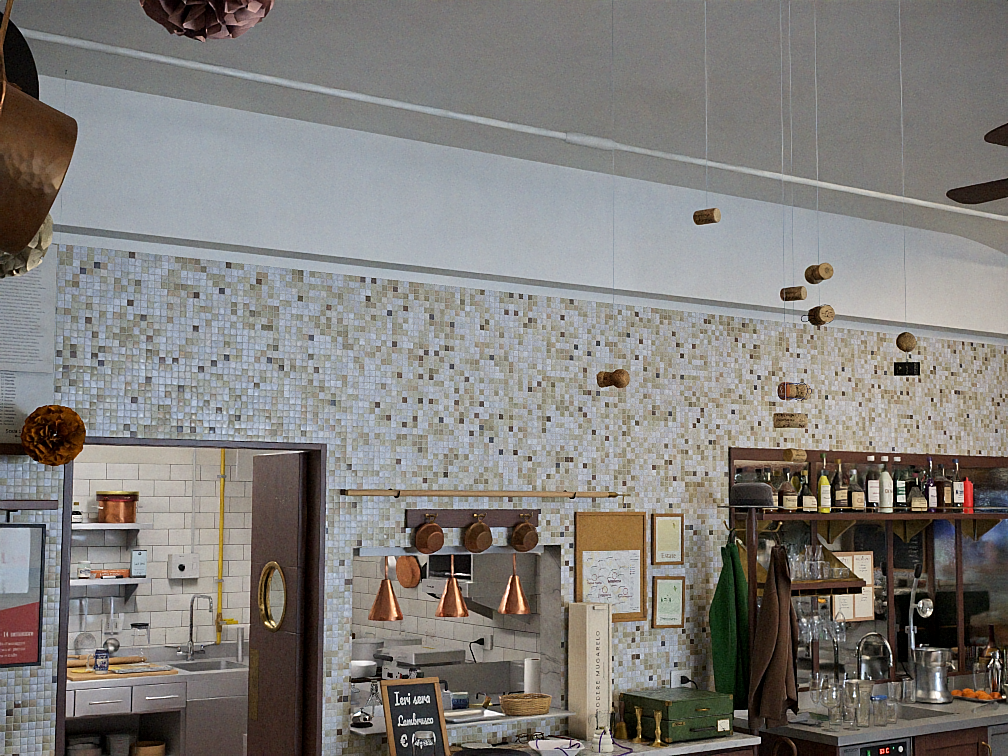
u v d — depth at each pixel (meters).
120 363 4.881
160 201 4.859
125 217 4.783
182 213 4.902
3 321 4.636
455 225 5.554
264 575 5.592
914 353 7.309
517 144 5.528
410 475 5.518
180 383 5.001
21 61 2.022
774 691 5.882
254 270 5.197
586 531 5.979
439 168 5.530
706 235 6.328
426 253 5.467
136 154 4.822
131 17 4.091
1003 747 6.540
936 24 4.117
